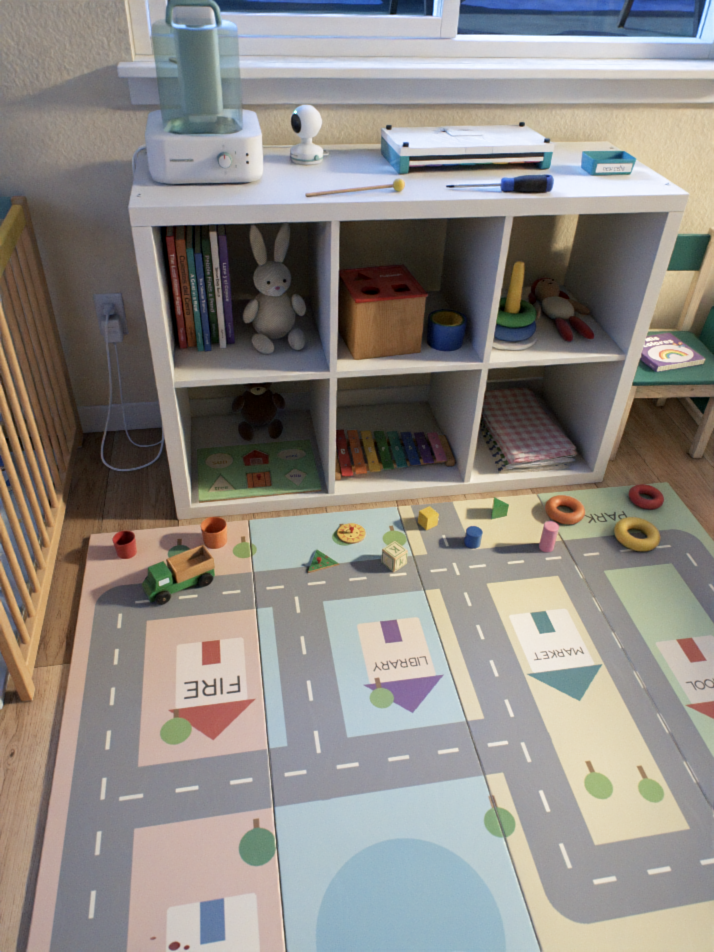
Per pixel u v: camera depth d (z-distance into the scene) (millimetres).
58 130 1613
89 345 1933
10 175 1651
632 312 1704
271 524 1798
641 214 1635
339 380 2132
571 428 2065
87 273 1816
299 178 1505
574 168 1628
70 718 1368
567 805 1272
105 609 1573
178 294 1612
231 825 1224
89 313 1879
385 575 1679
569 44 1753
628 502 1911
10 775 1289
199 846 1196
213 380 1597
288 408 2147
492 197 1456
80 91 1575
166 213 1361
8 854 1186
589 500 1912
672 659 1523
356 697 1425
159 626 1543
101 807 1240
